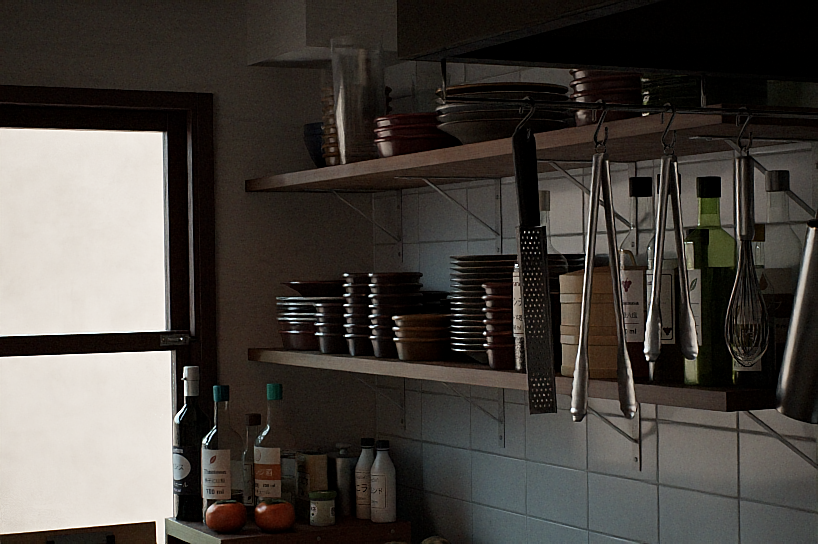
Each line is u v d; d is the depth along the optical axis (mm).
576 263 2595
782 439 2157
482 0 1483
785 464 2262
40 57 3102
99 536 3140
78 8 3137
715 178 2025
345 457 3180
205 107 3244
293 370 3342
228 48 3280
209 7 3261
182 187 3295
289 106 3341
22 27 3086
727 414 2375
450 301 2843
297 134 3349
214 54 3266
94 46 3151
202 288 3239
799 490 2237
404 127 2743
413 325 2707
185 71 3237
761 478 2309
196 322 3237
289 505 3003
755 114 1815
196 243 3238
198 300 3239
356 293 2907
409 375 2652
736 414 2357
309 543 2999
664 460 2516
